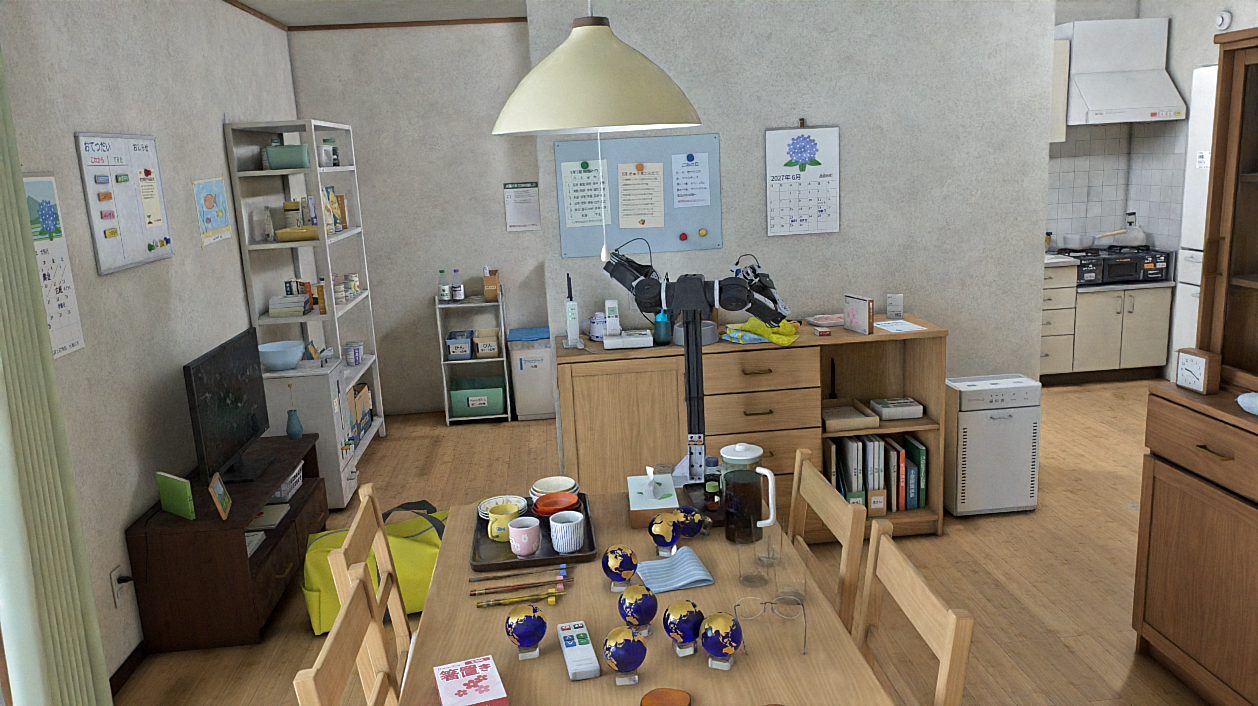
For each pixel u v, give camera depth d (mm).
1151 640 2909
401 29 5881
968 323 4250
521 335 6016
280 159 4653
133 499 3333
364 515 2262
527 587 2042
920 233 4141
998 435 4086
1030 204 4160
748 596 1966
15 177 2483
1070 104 5986
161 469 3582
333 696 1593
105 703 2863
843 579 2101
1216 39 2620
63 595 2643
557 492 2358
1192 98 4737
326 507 4362
